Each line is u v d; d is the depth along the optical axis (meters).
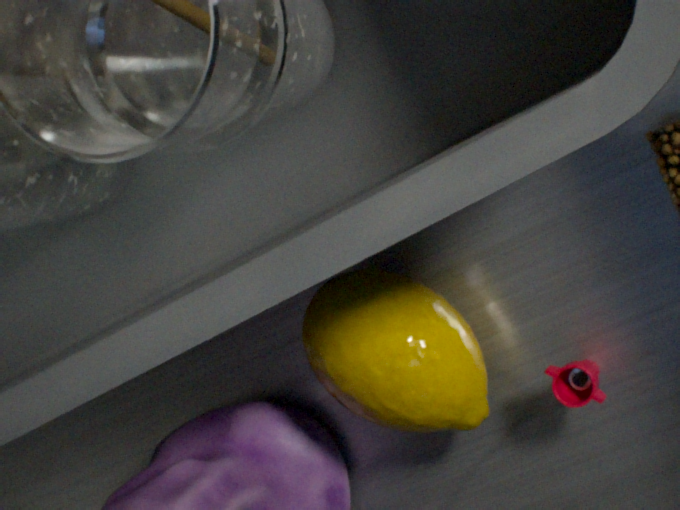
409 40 0.574
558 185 0.564
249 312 0.472
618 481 0.568
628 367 0.562
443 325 0.541
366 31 0.579
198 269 0.616
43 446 0.657
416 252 0.586
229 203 0.608
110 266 0.631
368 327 0.536
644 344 0.559
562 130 0.430
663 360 0.557
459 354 0.540
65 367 0.498
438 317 0.542
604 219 0.559
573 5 0.550
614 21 0.545
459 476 0.591
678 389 0.556
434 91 0.572
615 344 0.563
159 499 0.523
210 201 0.611
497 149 0.438
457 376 0.538
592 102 0.427
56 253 0.639
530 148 0.434
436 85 0.572
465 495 0.591
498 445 0.584
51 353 0.644
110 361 0.492
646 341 0.558
